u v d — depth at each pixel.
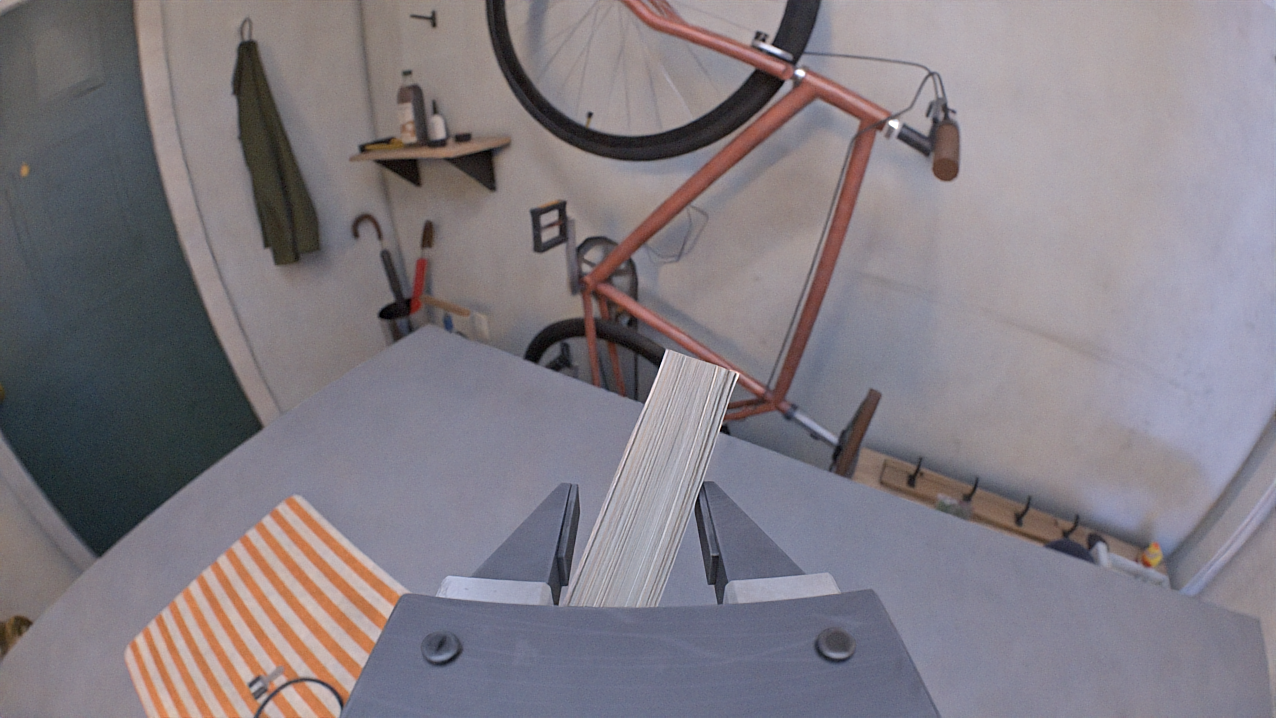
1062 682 0.298
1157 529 0.657
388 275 1.734
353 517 0.533
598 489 0.582
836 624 0.064
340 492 0.567
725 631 0.065
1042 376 0.754
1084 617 0.350
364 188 1.588
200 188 1.032
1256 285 0.329
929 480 0.960
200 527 0.488
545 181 1.235
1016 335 0.757
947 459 0.983
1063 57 0.449
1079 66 0.438
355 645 0.389
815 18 0.509
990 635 0.370
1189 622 0.273
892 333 0.927
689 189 0.760
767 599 0.084
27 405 0.626
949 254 0.773
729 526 0.112
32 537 0.631
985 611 0.395
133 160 0.790
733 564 0.098
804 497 0.559
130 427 1.000
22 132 0.399
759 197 0.944
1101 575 0.387
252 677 0.334
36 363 0.645
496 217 1.414
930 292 0.833
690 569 0.484
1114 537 0.753
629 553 0.117
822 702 0.051
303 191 1.242
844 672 0.055
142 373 1.013
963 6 0.511
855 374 1.028
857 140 0.574
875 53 0.654
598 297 1.049
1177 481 0.591
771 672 0.057
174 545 0.453
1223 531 0.448
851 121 0.753
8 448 0.554
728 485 0.582
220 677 0.322
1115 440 0.684
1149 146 0.415
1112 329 0.612
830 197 0.858
